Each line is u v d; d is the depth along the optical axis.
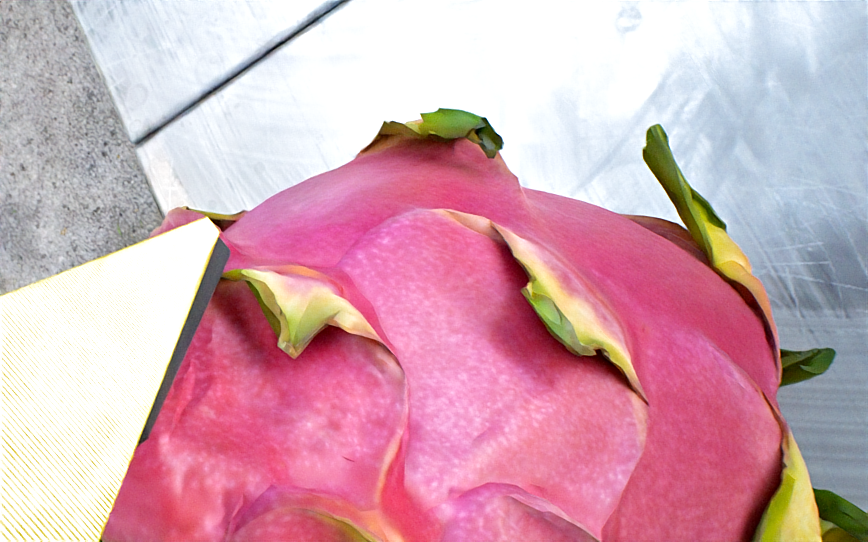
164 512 0.073
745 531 0.096
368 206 0.099
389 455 0.078
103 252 1.445
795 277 0.259
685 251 0.124
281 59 0.328
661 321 0.099
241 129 0.335
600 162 0.282
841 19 0.254
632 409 0.087
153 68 0.352
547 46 0.289
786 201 0.260
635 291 0.100
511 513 0.080
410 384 0.085
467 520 0.080
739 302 0.116
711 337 0.103
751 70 0.264
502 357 0.087
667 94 0.274
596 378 0.088
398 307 0.089
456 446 0.082
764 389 0.108
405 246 0.093
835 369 0.255
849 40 0.254
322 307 0.082
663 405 0.093
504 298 0.091
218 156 0.339
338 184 0.110
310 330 0.081
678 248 0.121
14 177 1.523
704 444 0.095
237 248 0.097
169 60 0.348
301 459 0.077
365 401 0.080
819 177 0.257
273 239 0.098
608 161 0.281
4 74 1.533
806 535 0.097
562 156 0.286
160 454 0.074
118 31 0.359
